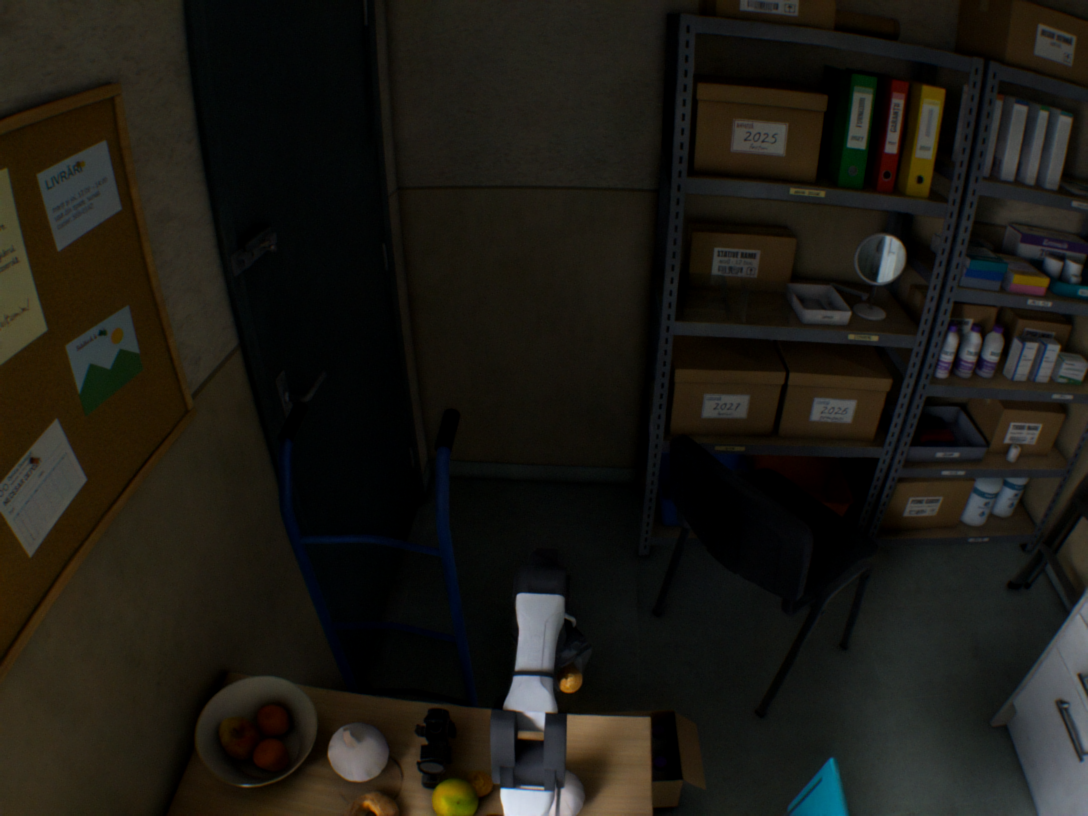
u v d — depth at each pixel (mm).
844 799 845
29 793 572
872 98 1540
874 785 1587
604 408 2580
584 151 2057
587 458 2715
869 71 1743
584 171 2093
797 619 2141
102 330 783
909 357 2106
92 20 663
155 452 917
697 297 2054
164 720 909
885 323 1934
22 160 588
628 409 2576
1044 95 1770
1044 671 1482
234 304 1161
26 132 585
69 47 634
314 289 1551
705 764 1699
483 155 2081
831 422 2105
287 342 1421
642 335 2402
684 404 2098
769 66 1859
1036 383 1974
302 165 1415
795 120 1607
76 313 726
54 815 607
